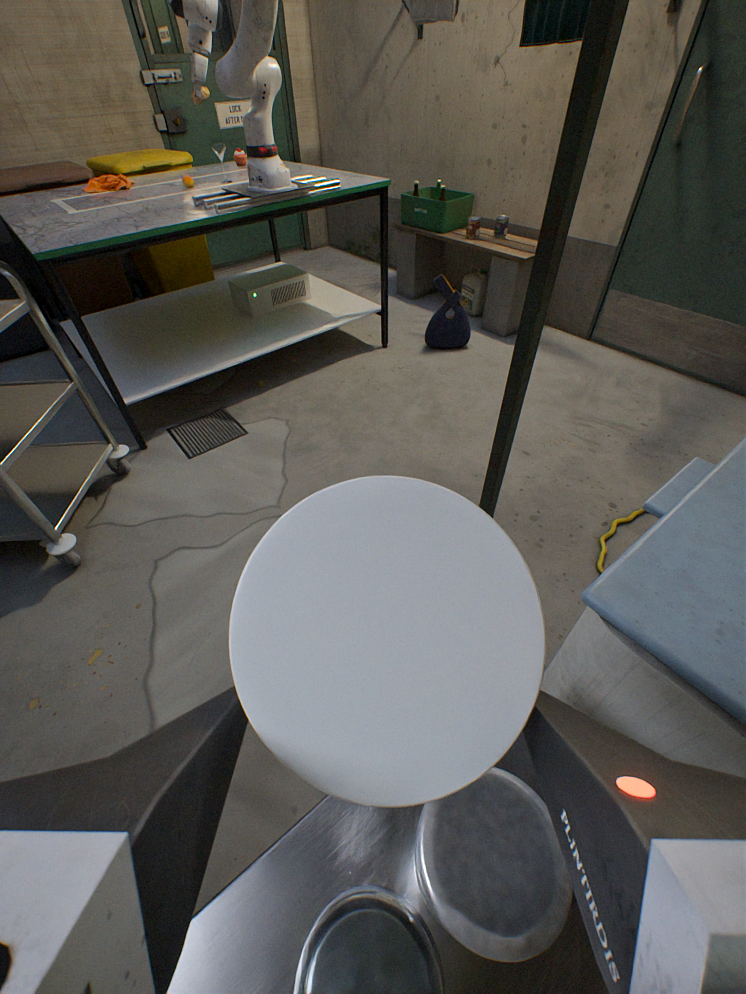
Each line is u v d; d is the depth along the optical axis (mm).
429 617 105
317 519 111
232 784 1029
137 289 3161
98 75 2610
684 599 427
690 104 1753
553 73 2073
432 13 2065
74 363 2611
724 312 1975
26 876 57
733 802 68
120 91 2704
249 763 1058
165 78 2801
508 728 99
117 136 2808
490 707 100
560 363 2367
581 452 1832
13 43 2352
